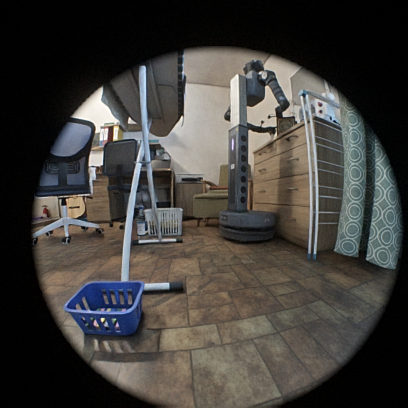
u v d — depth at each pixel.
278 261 0.772
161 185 2.568
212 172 2.775
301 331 0.322
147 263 0.729
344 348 0.248
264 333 0.329
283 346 0.286
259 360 0.258
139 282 0.396
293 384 0.198
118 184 1.499
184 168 2.657
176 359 0.259
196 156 2.657
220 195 1.586
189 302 0.451
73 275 0.540
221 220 1.166
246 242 1.115
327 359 0.233
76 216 1.847
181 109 0.807
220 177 2.602
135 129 2.276
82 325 0.266
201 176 2.355
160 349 0.279
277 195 1.219
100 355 0.235
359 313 0.343
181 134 2.520
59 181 0.924
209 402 0.178
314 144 0.697
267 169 1.339
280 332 0.327
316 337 0.296
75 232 1.399
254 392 0.193
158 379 0.212
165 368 0.236
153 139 2.437
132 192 0.601
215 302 0.454
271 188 1.300
